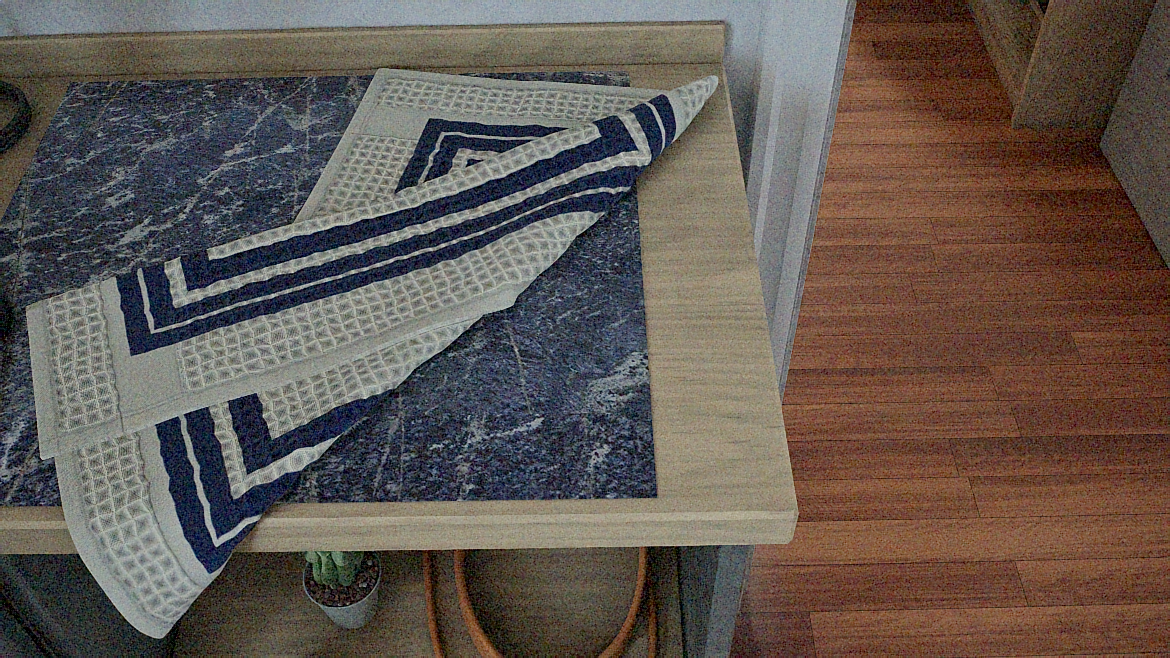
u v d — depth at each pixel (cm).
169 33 81.9
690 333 65.2
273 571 99.3
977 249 193.8
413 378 63.0
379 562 93.3
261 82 82.4
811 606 148.2
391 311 65.2
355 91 81.5
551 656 93.6
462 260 68.0
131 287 66.9
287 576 99.0
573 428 60.5
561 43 82.4
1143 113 194.7
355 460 59.2
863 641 144.7
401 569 99.4
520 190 72.0
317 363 62.6
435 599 97.3
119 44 81.9
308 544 58.2
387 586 98.2
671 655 93.5
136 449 59.3
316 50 82.5
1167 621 145.8
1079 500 158.8
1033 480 161.2
